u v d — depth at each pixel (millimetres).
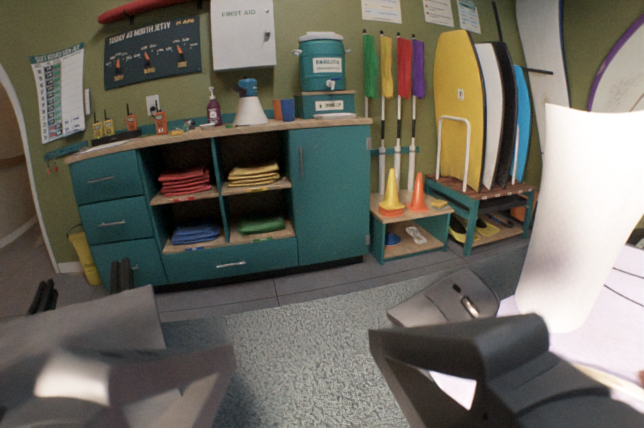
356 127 1538
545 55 1748
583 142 174
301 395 227
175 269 1570
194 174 1503
